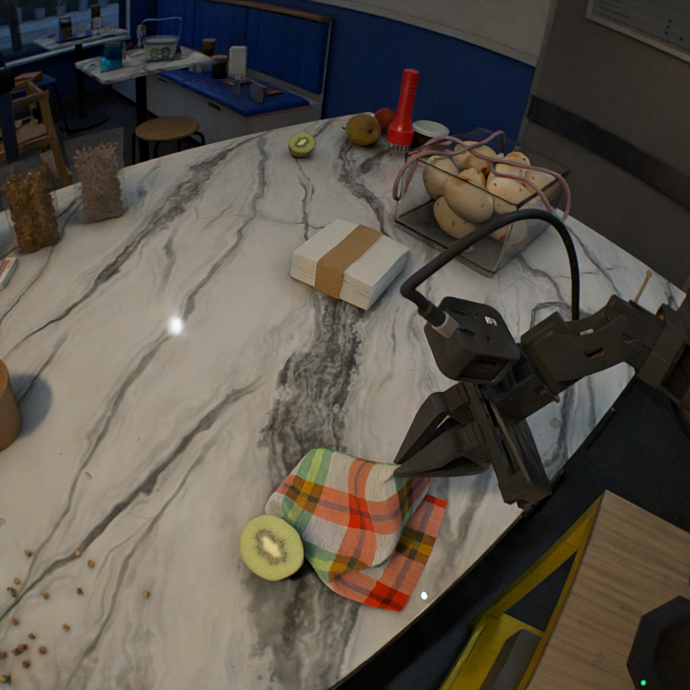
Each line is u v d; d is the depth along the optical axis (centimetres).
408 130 105.5
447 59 207.1
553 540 143.9
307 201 90.6
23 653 32.0
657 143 153.5
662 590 61.1
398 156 111.0
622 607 59.4
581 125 174.1
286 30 261.9
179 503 46.3
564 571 135.9
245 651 36.8
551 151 191.0
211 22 310.8
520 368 33.2
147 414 53.3
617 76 153.2
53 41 281.4
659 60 136.8
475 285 77.9
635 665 51.6
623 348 30.8
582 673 52.1
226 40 306.9
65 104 367.8
